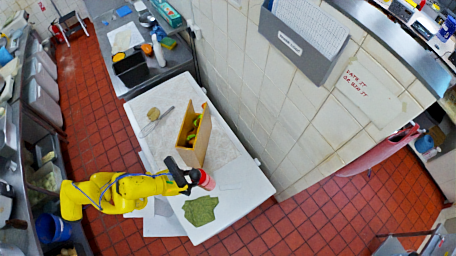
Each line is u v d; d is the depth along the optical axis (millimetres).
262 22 682
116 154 2119
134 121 1358
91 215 1796
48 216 1372
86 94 2489
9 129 1141
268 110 1081
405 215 1835
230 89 1405
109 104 2417
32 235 900
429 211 1832
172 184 706
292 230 1816
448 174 1705
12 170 1064
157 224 1799
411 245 1671
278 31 639
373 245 1713
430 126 1805
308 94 733
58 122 2074
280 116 1001
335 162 784
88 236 1694
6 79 1379
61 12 2733
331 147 766
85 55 2851
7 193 903
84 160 2066
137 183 597
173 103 1428
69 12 2839
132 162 2086
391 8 1598
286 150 1132
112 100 2448
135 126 1340
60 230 1317
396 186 1997
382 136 519
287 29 599
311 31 553
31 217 971
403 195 1944
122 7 2011
